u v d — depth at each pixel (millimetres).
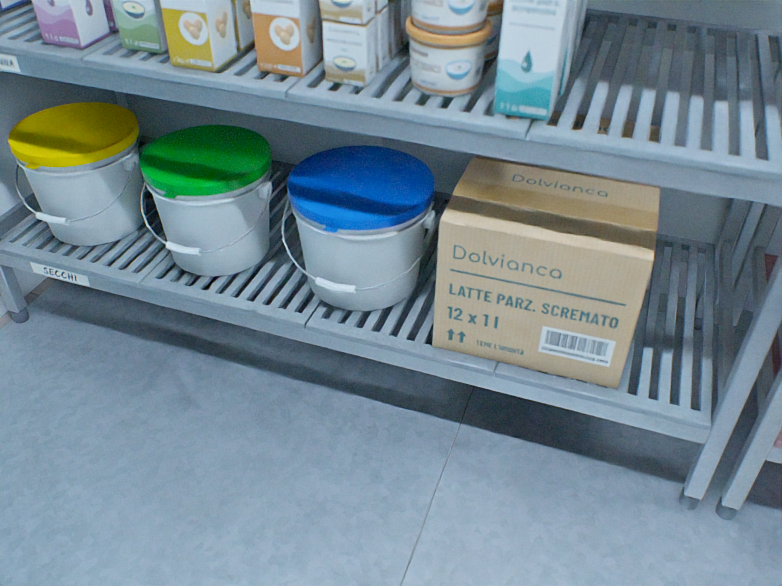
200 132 1377
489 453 1306
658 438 1337
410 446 1316
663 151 883
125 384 1426
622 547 1164
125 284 1365
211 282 1676
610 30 1277
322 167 1280
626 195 1129
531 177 1168
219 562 1136
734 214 1392
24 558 1138
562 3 850
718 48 1148
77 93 1653
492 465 1286
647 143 899
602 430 1350
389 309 1610
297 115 1023
